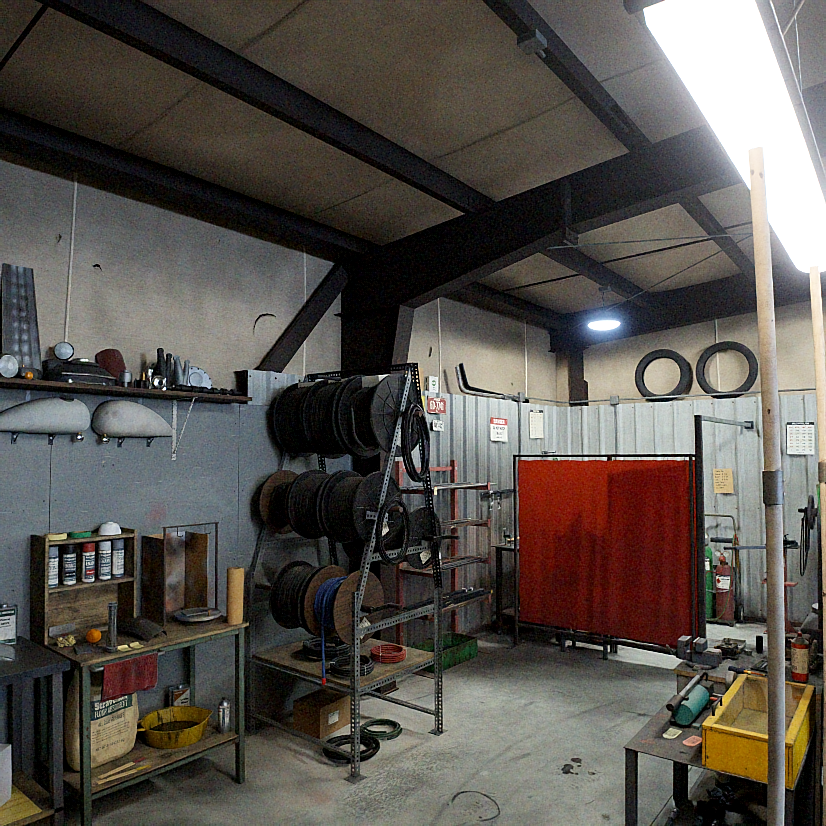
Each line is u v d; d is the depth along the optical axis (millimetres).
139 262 3986
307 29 2853
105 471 3564
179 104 3317
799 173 1080
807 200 1191
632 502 5484
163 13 2706
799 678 2533
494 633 6502
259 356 4714
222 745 3410
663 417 7518
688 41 708
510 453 7206
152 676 3054
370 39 2948
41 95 3129
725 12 670
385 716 4435
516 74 3293
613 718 4352
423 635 5845
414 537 4115
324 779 3549
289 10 2729
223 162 3950
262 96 3130
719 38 703
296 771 3639
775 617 909
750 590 6825
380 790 3431
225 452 4202
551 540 5931
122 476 3641
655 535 5347
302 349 5049
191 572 3856
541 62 3224
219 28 2819
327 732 4123
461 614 6347
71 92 3122
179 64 2726
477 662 5595
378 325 5129
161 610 3534
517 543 6671
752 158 959
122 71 3004
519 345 7817
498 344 7417
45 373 3262
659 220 5394
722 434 7098
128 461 3674
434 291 4741
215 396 3881
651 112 3757
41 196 3534
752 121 883
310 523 3999
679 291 7488
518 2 2740
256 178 4191
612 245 5924
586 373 8299
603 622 5581
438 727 4180
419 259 4900
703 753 2062
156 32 2678
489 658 5703
